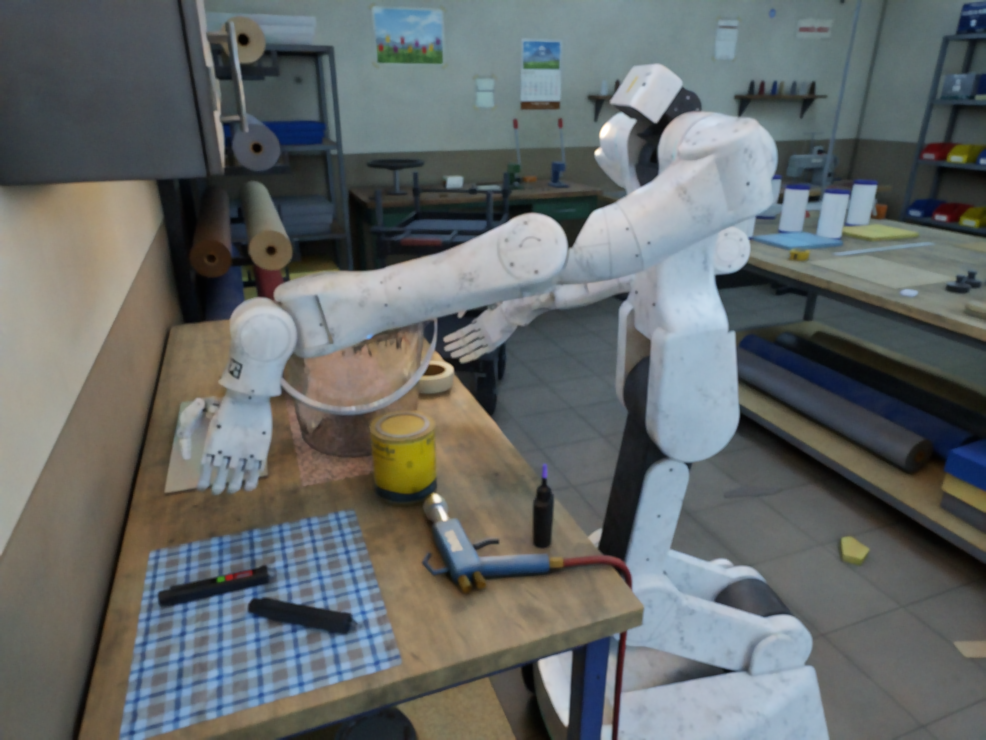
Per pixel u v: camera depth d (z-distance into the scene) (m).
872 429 2.553
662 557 1.270
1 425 0.654
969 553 2.097
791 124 5.876
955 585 2.164
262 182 4.505
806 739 1.374
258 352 0.811
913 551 2.324
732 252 1.250
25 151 0.744
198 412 0.861
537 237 0.804
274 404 1.457
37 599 0.678
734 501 2.608
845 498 2.628
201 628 0.846
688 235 0.801
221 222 2.449
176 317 2.197
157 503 1.106
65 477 0.824
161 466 1.216
